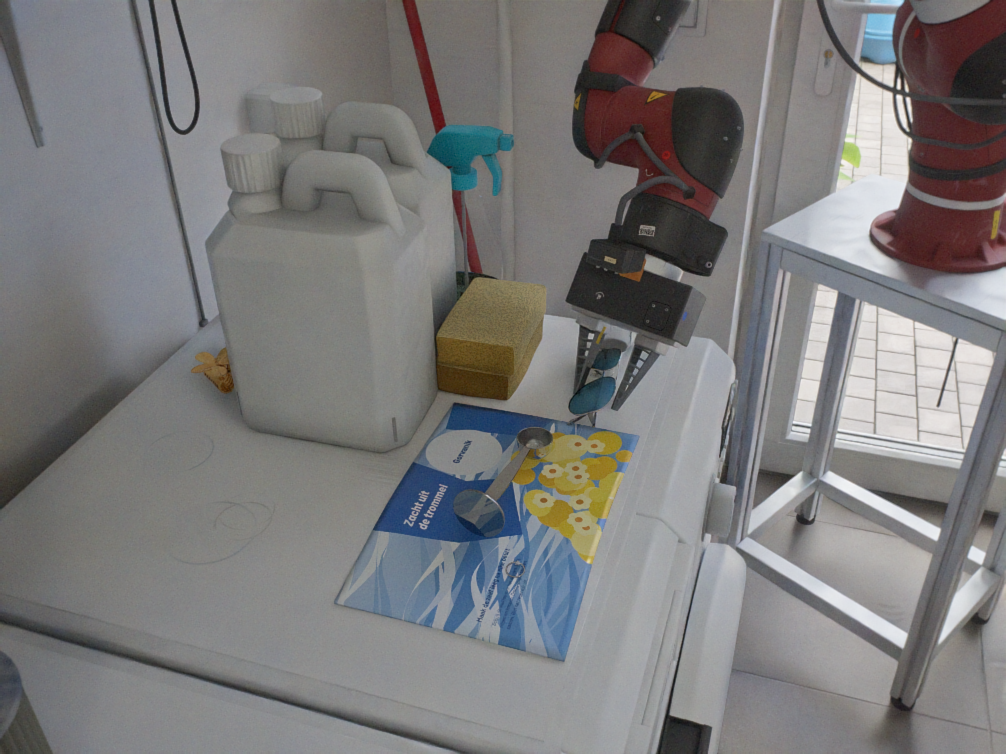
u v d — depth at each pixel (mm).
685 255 986
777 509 1942
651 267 983
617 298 1001
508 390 1031
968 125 1331
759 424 1722
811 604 1771
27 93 979
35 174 1012
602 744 700
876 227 1498
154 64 1162
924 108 1360
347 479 943
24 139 991
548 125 1750
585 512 892
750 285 2024
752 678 1773
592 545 856
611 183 1772
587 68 1073
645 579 830
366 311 875
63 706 731
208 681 773
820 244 1478
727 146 975
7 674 588
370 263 857
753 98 1611
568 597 807
